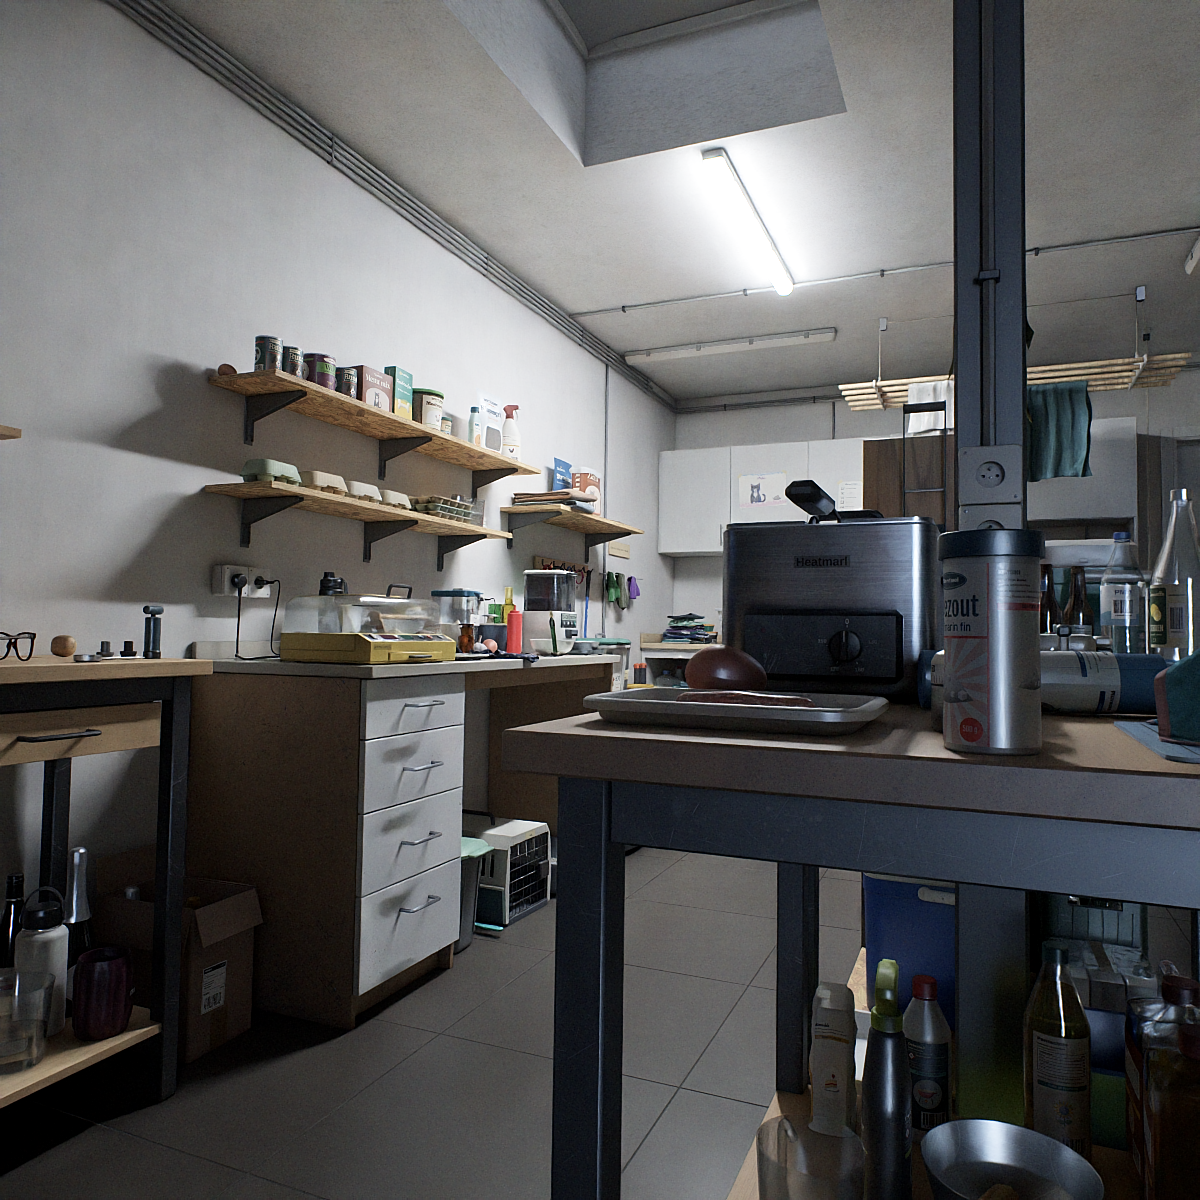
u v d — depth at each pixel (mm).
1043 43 2422
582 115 3092
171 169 2341
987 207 1314
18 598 1966
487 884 2923
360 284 3051
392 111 2785
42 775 2015
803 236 3614
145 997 2006
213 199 2468
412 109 2773
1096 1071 1416
